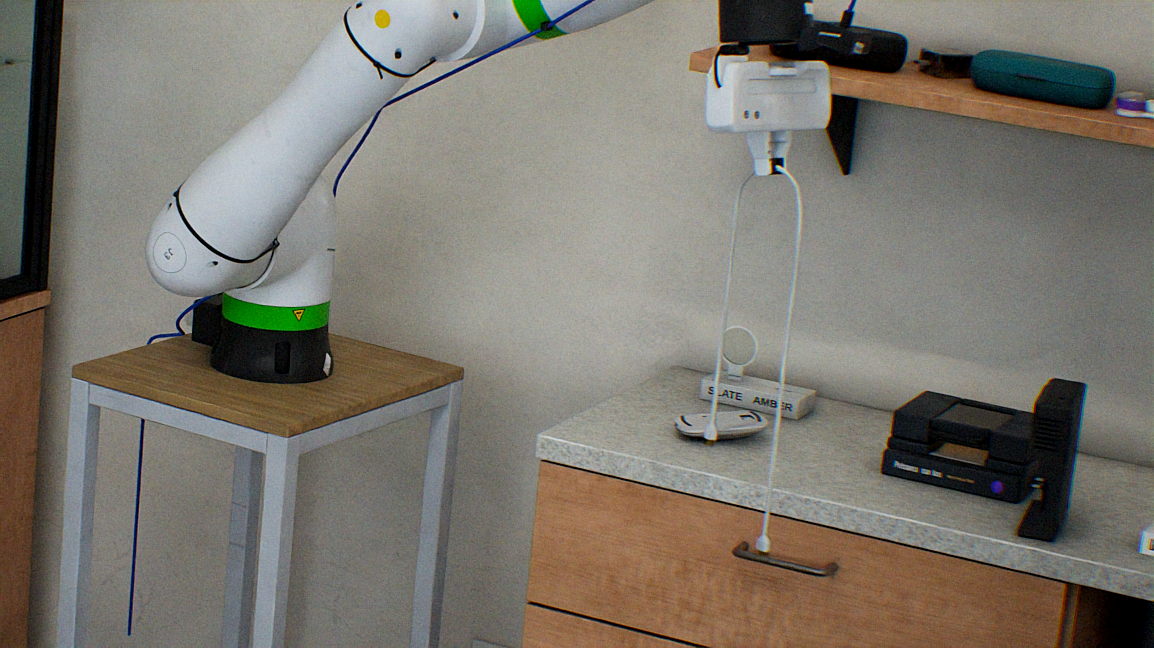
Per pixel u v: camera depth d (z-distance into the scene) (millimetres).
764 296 3816
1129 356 3587
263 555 3575
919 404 3512
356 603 4211
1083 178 3577
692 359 3883
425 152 4027
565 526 3546
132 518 4381
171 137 4228
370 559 4186
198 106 4196
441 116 4005
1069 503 3425
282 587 3584
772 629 3433
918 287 3709
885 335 3742
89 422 3711
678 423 3571
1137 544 3292
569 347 3970
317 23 4076
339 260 4125
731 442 3567
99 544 4419
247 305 3691
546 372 3994
